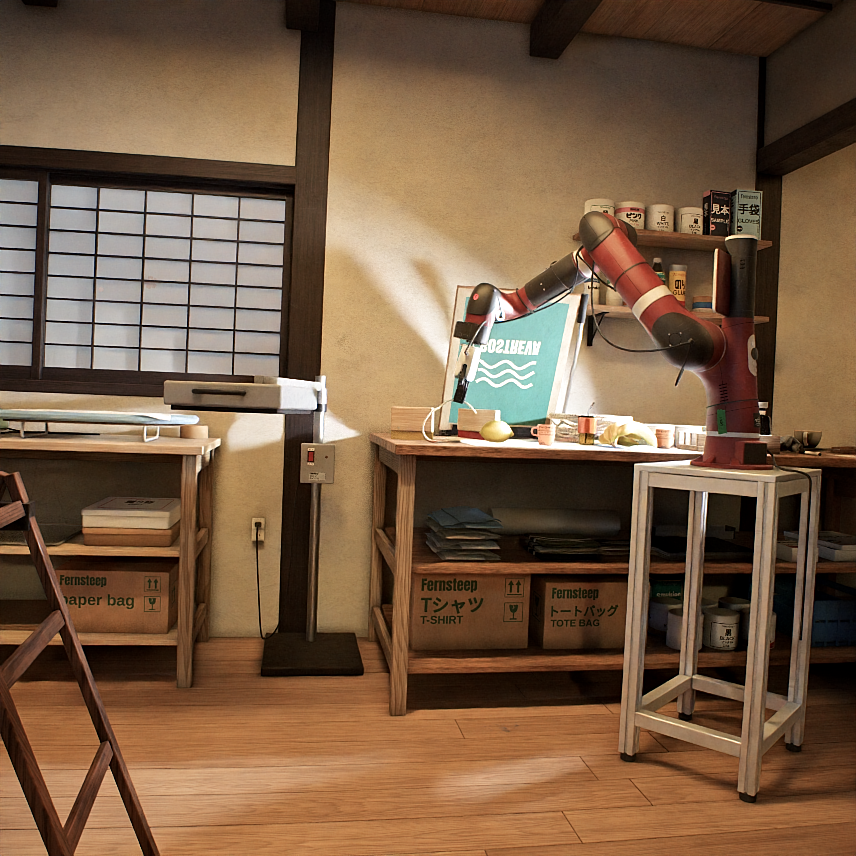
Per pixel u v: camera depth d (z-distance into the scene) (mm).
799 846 1613
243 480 2930
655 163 3148
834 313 3301
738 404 1981
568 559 2459
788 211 3251
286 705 2302
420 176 2997
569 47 3074
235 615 2942
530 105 3057
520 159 3058
